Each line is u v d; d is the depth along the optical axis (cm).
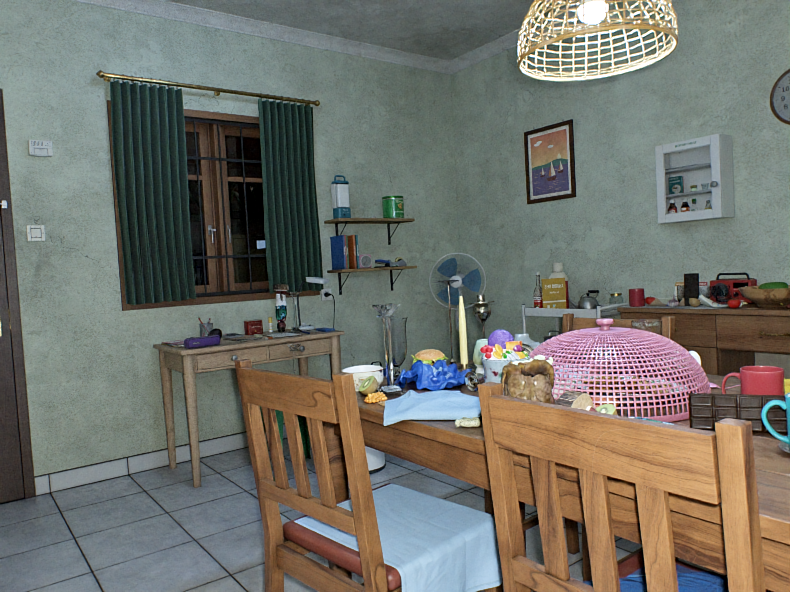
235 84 388.4
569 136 408.1
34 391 321.9
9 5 314.6
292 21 394.9
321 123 426.2
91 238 338.4
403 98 469.6
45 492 325.0
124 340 348.9
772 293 281.9
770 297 283.6
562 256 421.9
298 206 407.8
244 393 146.0
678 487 75.5
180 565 235.0
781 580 82.9
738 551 71.8
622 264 385.1
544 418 90.6
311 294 420.8
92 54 338.4
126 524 278.0
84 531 272.5
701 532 91.5
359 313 445.6
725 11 324.7
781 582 82.9
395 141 465.0
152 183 350.0
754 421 115.6
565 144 412.3
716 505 84.5
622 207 382.3
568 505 111.3
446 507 160.9
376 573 124.2
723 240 334.3
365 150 448.5
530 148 436.6
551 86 419.1
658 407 139.4
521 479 120.2
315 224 413.2
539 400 115.7
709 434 71.7
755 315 283.4
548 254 431.5
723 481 71.7
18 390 316.9
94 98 339.1
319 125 425.2
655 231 365.8
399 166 467.3
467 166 490.5
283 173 400.6
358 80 444.7
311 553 239.4
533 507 272.1
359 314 445.6
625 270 383.7
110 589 219.2
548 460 92.2
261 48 399.0
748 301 314.3
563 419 87.8
